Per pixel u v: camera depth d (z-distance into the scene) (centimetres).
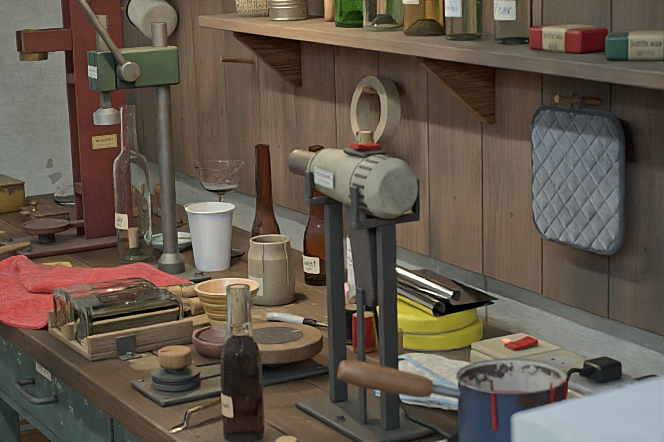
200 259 271.3
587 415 99.4
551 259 213.9
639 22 191.6
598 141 194.9
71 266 278.1
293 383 207.3
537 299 224.4
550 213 205.4
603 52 189.5
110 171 295.1
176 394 201.7
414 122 240.6
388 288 182.2
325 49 262.5
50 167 373.0
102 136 293.0
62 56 369.6
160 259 266.7
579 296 209.4
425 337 219.5
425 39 213.7
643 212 195.6
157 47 258.1
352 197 178.2
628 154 196.6
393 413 185.7
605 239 196.0
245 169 296.3
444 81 215.7
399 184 177.7
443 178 235.4
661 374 202.5
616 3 194.9
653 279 195.5
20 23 363.1
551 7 206.6
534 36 193.9
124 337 221.7
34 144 369.9
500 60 193.2
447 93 231.3
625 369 208.9
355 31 229.8
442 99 232.8
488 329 230.3
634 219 197.3
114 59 253.7
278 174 284.2
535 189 207.8
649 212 194.5
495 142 222.0
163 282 259.6
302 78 271.1
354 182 179.3
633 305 199.7
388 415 185.4
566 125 200.2
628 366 208.3
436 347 219.6
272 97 282.3
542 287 217.0
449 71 215.8
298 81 271.1
